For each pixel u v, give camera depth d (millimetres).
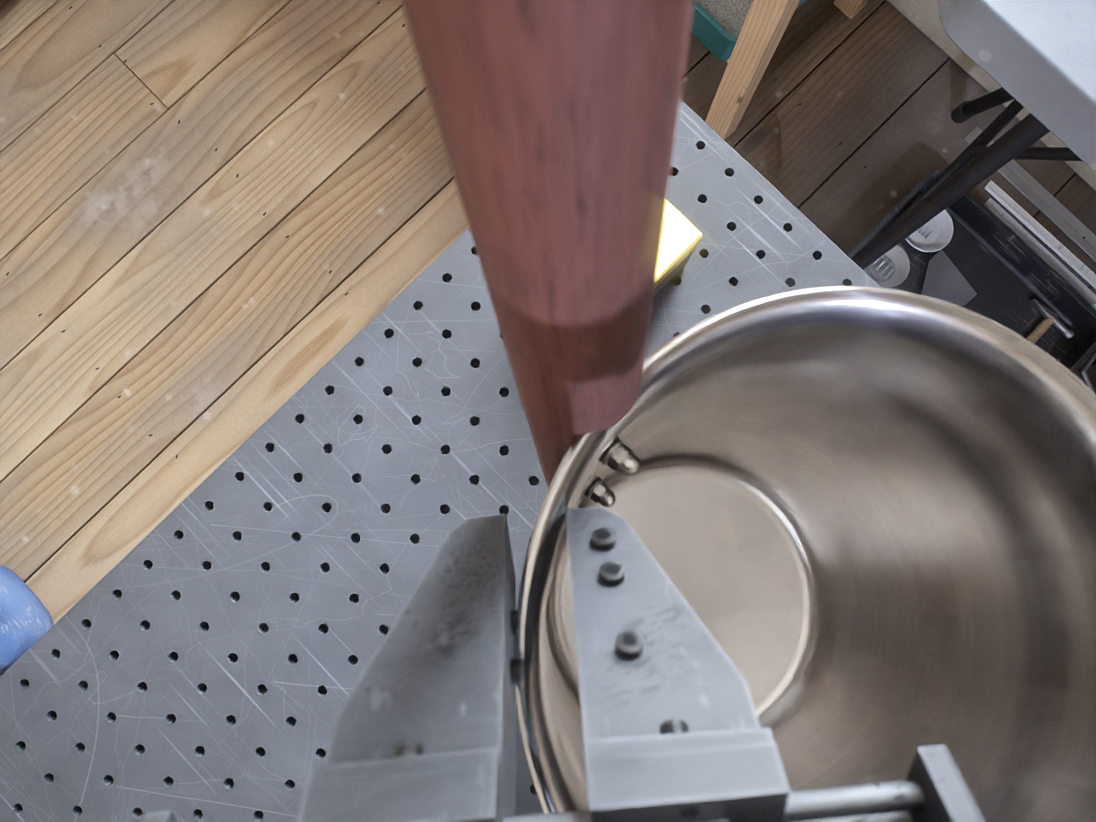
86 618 437
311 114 1306
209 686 433
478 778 127
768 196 468
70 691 433
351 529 444
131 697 432
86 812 425
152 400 1248
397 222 1285
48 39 1321
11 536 1222
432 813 123
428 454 449
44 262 1275
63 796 426
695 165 470
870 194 1293
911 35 1327
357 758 139
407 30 1324
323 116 1306
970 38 531
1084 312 1227
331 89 1311
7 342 1259
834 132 1305
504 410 452
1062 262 1280
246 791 427
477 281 461
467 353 456
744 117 1308
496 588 173
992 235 1258
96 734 430
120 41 1321
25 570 1216
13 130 1302
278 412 451
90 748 429
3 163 1295
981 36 522
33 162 1295
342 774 130
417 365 467
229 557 442
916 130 1306
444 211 1287
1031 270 1248
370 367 455
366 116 1306
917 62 1321
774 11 939
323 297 1270
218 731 430
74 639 436
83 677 433
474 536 189
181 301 1268
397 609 439
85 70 1315
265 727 431
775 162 1299
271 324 1264
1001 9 501
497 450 449
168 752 429
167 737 430
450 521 444
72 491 1231
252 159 1296
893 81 1317
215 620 437
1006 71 528
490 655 157
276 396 1250
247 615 438
